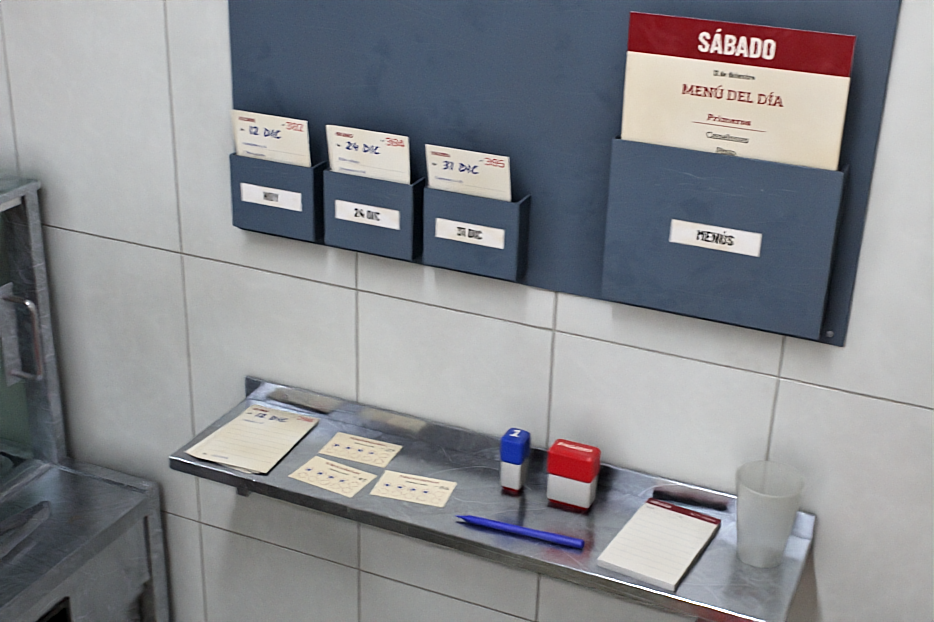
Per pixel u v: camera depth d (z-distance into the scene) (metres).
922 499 1.312
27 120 1.623
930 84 1.162
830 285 1.264
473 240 1.374
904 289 1.240
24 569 1.551
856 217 1.229
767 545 1.362
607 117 1.296
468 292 1.445
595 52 1.276
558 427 1.462
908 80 1.168
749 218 1.239
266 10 1.414
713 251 1.266
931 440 1.285
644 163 1.262
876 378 1.284
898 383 1.277
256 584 1.759
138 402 1.725
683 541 1.350
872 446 1.313
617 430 1.431
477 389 1.489
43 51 1.571
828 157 1.188
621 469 1.440
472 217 1.365
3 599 1.496
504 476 1.440
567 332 1.413
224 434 1.540
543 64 1.303
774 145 1.205
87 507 1.679
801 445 1.346
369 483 1.453
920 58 1.157
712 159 1.232
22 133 1.634
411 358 1.512
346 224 1.434
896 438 1.299
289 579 1.729
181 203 1.569
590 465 1.384
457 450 1.525
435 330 1.483
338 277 1.512
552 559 1.327
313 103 1.433
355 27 1.376
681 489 1.417
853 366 1.290
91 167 1.607
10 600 1.495
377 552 1.646
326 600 1.715
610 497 1.441
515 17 1.297
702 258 1.274
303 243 1.515
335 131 1.395
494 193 1.345
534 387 1.456
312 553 1.694
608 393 1.418
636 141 1.261
